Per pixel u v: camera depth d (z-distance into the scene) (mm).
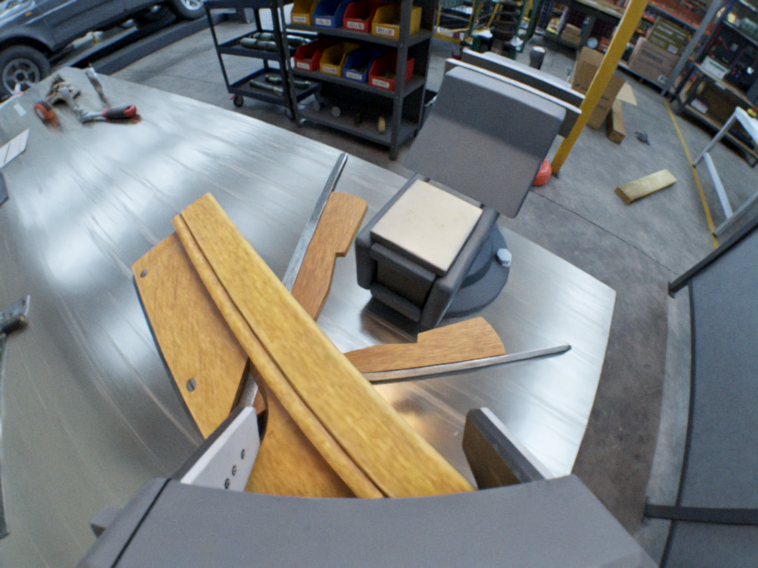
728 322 900
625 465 951
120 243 362
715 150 2707
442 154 277
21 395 236
